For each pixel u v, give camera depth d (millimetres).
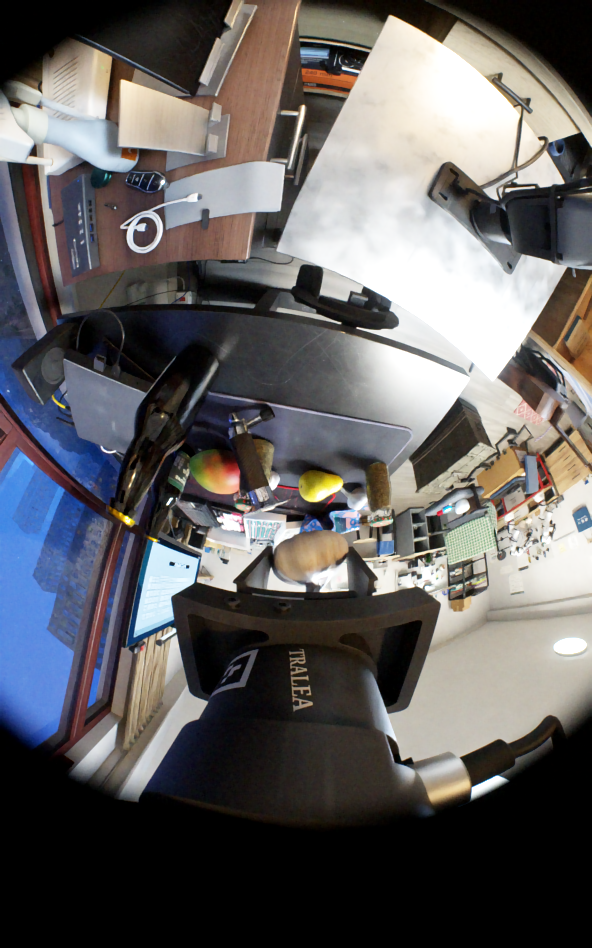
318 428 351
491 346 254
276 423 352
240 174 128
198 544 1180
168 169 105
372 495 363
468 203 105
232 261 755
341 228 192
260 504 262
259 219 222
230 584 1987
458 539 1279
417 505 2513
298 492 526
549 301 403
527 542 1189
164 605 413
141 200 132
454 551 1245
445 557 2239
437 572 2153
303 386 298
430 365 247
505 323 214
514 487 1361
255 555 2362
